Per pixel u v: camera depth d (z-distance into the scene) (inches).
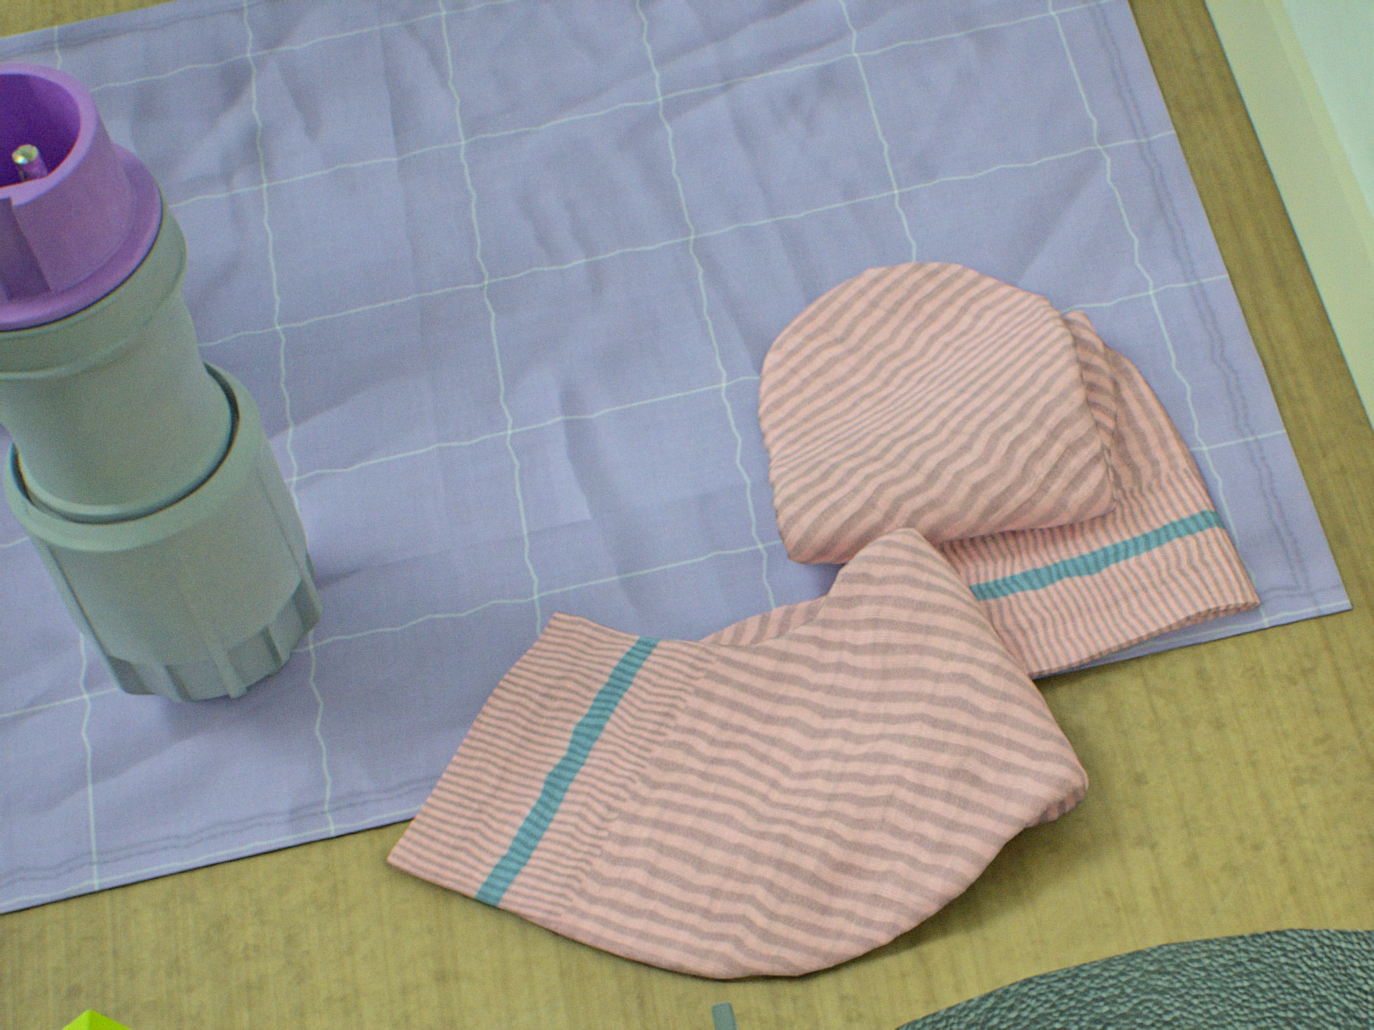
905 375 30.36
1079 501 28.71
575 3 34.54
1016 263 31.40
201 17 35.11
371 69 34.25
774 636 28.68
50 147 25.43
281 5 35.07
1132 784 27.50
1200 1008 20.39
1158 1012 20.38
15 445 27.38
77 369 24.96
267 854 28.11
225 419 27.13
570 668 28.60
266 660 28.74
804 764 27.61
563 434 30.68
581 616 29.28
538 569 29.68
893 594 27.63
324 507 30.46
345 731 28.78
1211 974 20.56
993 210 31.88
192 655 27.97
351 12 34.85
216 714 29.07
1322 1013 20.44
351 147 33.53
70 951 27.72
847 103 33.06
